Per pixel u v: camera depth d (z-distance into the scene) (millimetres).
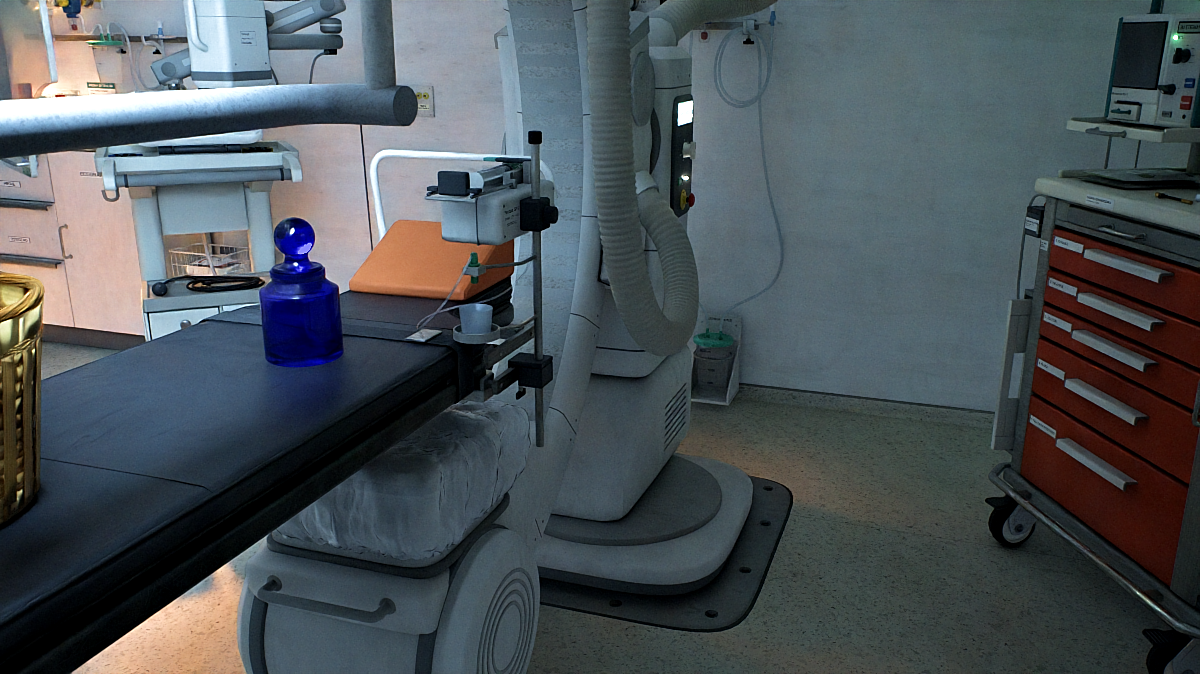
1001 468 2791
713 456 3339
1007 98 3303
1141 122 2394
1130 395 2244
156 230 3052
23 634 838
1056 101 3259
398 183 4130
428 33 3905
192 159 2806
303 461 1183
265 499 1143
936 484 3141
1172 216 2071
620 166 1987
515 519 2044
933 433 3545
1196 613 2080
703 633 2351
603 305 2732
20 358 939
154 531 969
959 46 3307
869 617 2421
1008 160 3353
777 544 2762
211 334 1579
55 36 4450
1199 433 2029
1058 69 3233
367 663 1718
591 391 2731
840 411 3747
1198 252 2025
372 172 2062
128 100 850
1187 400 2073
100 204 4156
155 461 1111
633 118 2443
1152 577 2212
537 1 2253
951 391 3623
